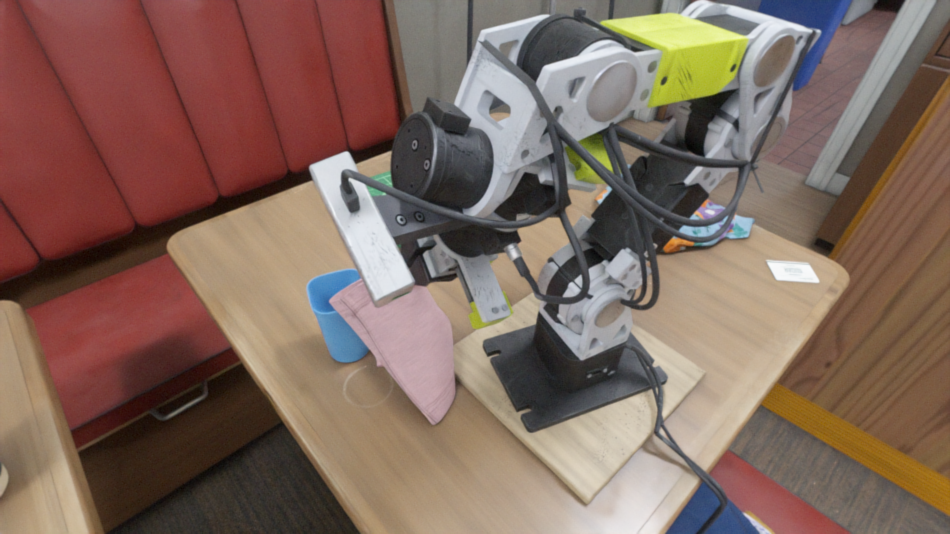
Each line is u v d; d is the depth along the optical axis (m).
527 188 0.327
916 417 1.141
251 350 0.596
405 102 1.484
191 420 1.045
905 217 0.971
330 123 1.358
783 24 0.337
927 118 0.879
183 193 1.174
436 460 0.495
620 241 0.443
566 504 0.465
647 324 0.643
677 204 0.418
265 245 0.747
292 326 0.625
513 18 1.887
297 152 1.330
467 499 0.467
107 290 1.068
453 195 0.304
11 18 0.880
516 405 0.522
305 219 0.800
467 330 0.627
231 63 1.134
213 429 1.102
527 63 0.316
